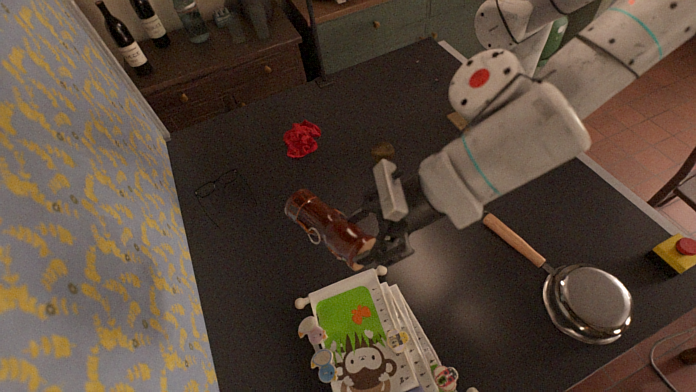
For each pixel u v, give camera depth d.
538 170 0.429
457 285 0.835
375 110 1.222
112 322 0.499
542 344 0.745
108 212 0.625
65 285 0.440
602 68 0.484
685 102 2.221
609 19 0.485
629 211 0.907
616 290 0.738
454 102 0.498
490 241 0.894
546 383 0.703
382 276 0.866
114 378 0.453
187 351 0.686
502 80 0.454
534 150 0.411
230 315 0.844
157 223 0.825
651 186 1.888
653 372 1.394
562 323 0.745
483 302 0.807
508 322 0.777
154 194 0.890
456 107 0.495
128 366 0.491
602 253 0.849
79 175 0.585
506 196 0.968
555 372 0.713
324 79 1.318
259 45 1.578
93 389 0.410
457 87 0.501
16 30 0.593
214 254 0.946
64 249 0.468
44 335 0.377
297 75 1.746
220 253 0.946
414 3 1.725
